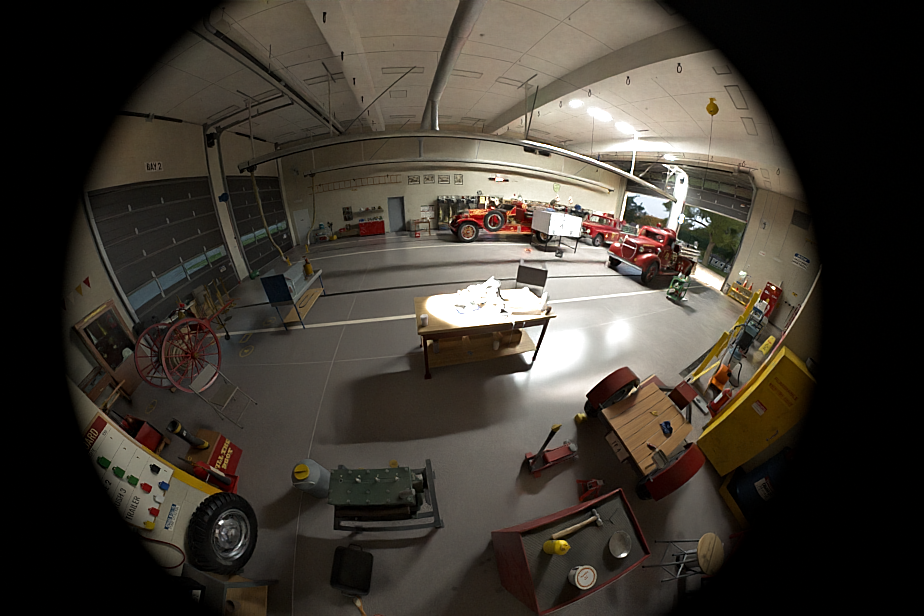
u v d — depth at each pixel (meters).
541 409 2.220
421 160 9.027
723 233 11.328
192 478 0.620
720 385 1.660
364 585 0.724
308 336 3.438
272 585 0.499
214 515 0.548
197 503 0.549
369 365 2.900
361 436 1.960
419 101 5.893
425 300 2.805
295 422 1.989
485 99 5.608
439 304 2.711
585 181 10.598
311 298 4.268
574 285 5.301
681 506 0.780
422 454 1.827
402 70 3.648
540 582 0.418
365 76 3.118
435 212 11.488
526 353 3.083
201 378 1.493
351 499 0.817
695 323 3.479
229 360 2.712
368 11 1.364
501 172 10.658
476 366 2.894
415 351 3.174
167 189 2.291
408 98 5.562
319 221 10.408
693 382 2.037
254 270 6.902
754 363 1.791
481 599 0.663
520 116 5.758
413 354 3.116
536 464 1.576
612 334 3.367
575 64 2.519
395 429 2.066
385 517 0.978
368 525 1.184
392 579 0.802
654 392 1.611
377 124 6.733
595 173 11.076
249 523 0.794
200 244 3.921
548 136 8.973
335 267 6.672
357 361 2.960
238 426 1.749
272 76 1.999
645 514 0.906
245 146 5.062
